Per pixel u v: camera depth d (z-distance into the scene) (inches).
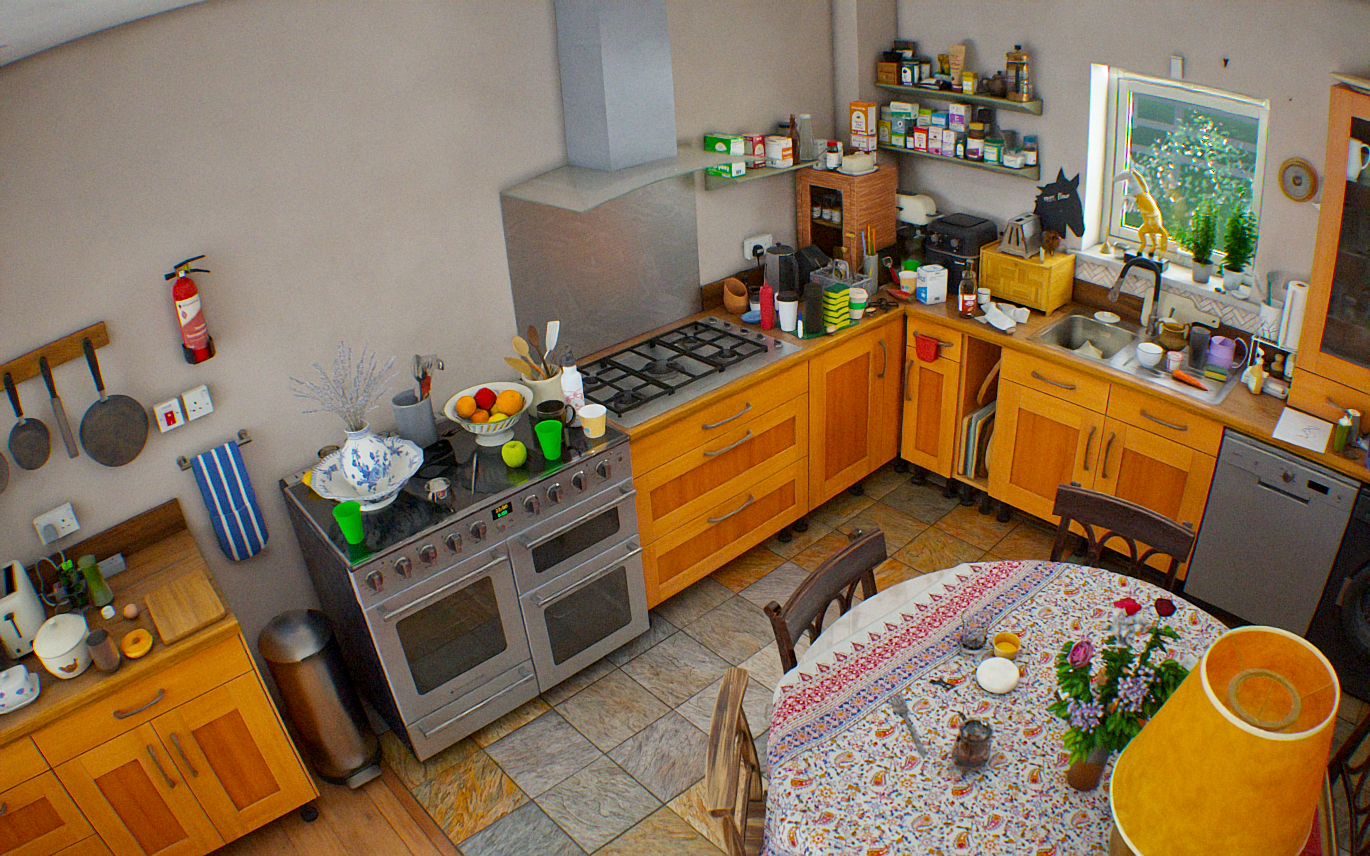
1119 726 60.84
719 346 137.56
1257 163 121.13
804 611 90.69
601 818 105.25
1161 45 118.99
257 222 97.30
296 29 91.60
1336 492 101.09
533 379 117.93
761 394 133.49
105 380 89.22
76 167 78.59
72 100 75.32
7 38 45.77
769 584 145.18
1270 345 123.29
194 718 85.35
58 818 74.50
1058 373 132.97
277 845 99.25
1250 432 109.76
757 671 127.61
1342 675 105.87
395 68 102.54
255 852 97.81
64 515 88.17
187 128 86.84
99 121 78.70
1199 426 116.59
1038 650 85.31
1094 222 146.81
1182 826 47.43
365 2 96.24
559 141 123.25
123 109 80.31
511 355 130.18
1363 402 102.51
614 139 117.30
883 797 71.37
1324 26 95.89
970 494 159.96
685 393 125.87
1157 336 128.71
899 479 170.18
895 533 155.07
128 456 91.66
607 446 112.90
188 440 99.40
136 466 95.11
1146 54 121.71
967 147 147.88
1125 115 136.75
